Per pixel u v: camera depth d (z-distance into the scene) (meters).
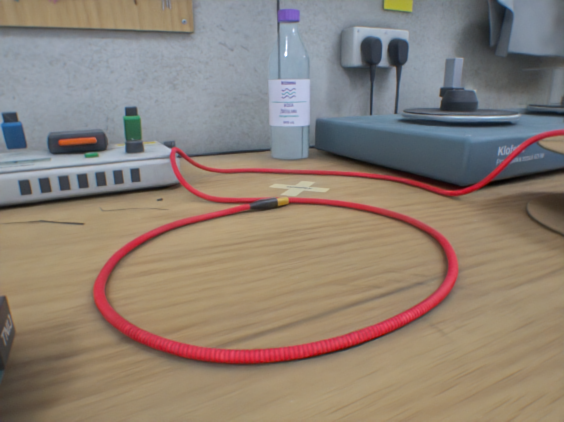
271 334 0.192
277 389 0.157
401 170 0.507
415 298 0.223
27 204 0.412
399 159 0.504
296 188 0.460
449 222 0.344
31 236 0.322
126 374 0.166
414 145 0.478
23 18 0.517
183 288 0.237
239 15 0.658
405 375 0.163
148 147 0.506
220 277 0.250
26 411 0.146
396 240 0.306
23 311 0.213
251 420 0.142
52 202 0.418
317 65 0.750
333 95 0.784
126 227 0.341
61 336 0.191
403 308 0.213
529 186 0.460
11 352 0.179
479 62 0.950
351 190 0.451
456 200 0.408
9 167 0.391
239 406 0.149
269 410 0.147
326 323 0.200
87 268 0.264
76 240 0.313
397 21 0.808
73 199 0.429
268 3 0.675
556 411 0.143
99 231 0.332
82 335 0.192
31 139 0.567
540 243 0.296
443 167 0.444
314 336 0.190
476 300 0.219
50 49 0.549
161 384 0.160
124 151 0.477
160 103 0.637
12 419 0.142
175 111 0.651
